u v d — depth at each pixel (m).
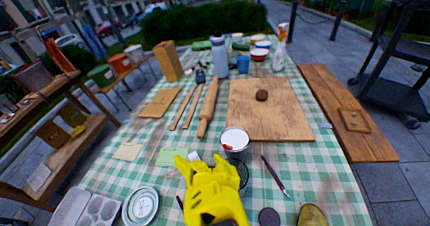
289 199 0.281
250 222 0.263
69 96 1.328
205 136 0.444
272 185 0.308
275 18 5.231
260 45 0.933
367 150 0.566
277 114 0.447
